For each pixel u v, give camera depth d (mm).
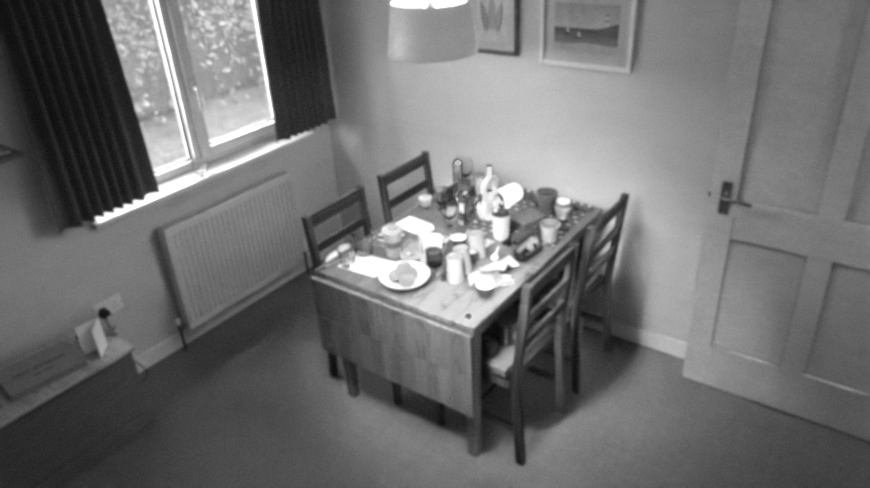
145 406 3235
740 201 2764
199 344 3822
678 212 3187
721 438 3001
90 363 2981
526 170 3596
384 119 4047
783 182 2706
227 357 3703
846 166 2536
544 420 3155
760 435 3006
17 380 2855
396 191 4244
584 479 2839
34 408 2764
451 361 2670
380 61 3876
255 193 3862
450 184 3954
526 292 2485
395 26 2493
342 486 2872
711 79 2849
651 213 3271
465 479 2871
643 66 2995
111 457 3091
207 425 3242
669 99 2988
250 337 3856
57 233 3092
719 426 3065
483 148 3703
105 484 2952
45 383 2855
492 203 3258
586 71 3163
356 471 2941
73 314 3250
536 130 3456
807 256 2772
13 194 2897
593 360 3520
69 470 2976
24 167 2907
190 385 3510
